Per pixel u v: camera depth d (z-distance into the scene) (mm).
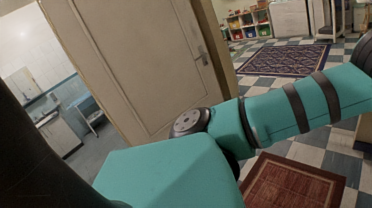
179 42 1180
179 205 128
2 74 2301
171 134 301
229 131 239
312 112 196
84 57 884
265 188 1190
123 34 968
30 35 2513
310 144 1315
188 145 187
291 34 3514
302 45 3006
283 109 212
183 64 1240
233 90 1851
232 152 247
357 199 799
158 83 1170
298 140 1409
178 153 182
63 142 2798
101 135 3151
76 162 2645
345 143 1147
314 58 2433
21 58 2476
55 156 53
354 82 163
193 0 1408
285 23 3464
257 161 1427
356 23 2508
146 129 1195
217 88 1476
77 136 3008
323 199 918
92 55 905
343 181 934
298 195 1027
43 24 2623
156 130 1248
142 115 1161
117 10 912
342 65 194
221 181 133
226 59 1697
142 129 1185
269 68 2764
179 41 1178
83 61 886
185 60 1240
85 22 839
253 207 1108
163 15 1069
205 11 1419
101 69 951
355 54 182
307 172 1131
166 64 1168
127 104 1080
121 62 1004
